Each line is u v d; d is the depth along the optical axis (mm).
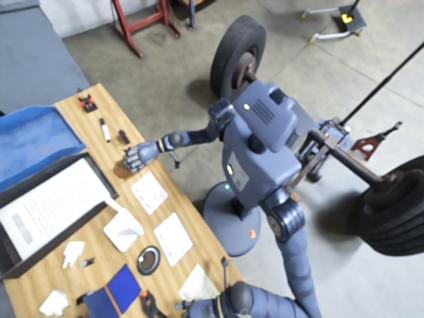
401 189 1475
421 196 1292
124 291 718
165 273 756
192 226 833
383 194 1525
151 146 844
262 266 1644
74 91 1582
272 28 3078
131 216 804
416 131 2385
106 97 1087
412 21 3236
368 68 2800
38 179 842
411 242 1338
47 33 1311
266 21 3139
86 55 2481
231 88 2132
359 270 1716
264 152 659
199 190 1873
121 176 893
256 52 2083
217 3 3230
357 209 1775
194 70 2577
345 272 1697
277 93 497
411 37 3085
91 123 1009
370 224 1469
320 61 2825
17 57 1293
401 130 2380
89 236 794
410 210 1298
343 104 2507
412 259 1800
